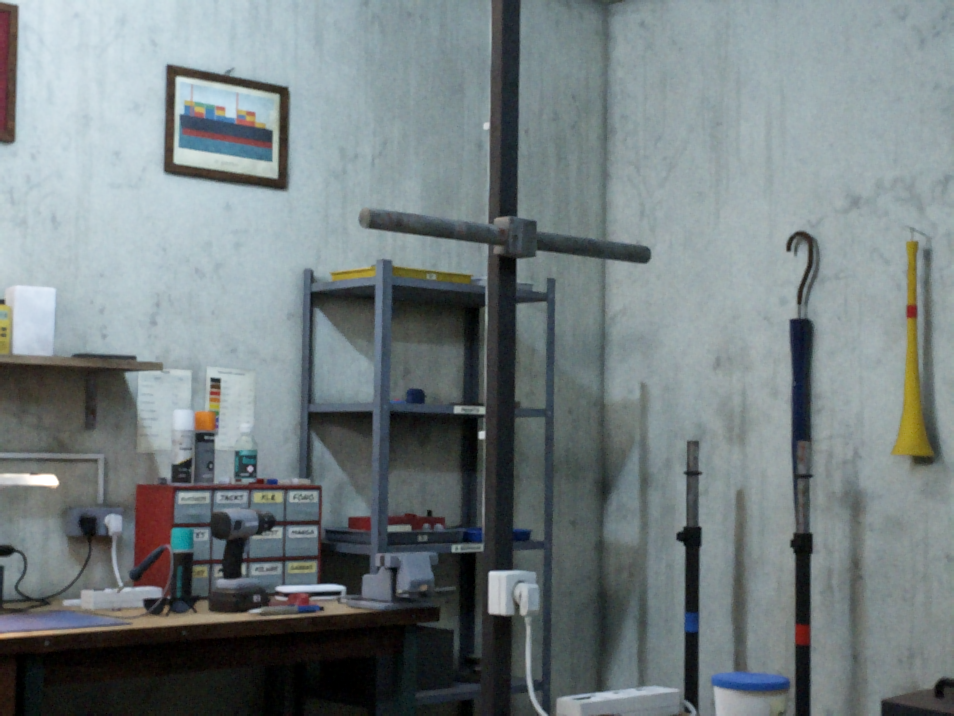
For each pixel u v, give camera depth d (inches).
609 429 198.14
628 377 196.17
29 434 149.21
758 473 180.44
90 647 124.36
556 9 195.99
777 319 179.51
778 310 179.46
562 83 196.24
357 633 143.62
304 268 170.17
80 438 152.57
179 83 160.66
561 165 195.66
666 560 190.08
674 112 192.67
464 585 182.88
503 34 101.88
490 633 99.85
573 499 195.08
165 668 130.84
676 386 190.25
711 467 185.61
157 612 136.99
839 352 173.02
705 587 185.40
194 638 130.40
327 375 171.66
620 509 196.08
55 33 152.33
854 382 171.38
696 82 190.28
